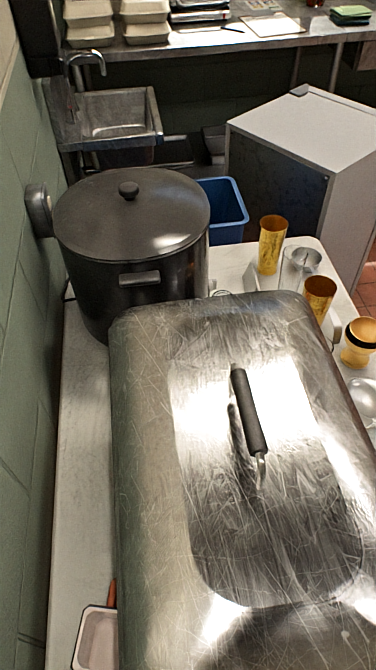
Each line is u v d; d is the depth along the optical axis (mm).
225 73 2645
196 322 659
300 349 625
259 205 1677
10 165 914
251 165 1600
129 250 835
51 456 949
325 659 404
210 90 2706
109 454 900
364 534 464
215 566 447
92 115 1799
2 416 693
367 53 2062
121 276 847
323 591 430
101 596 739
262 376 593
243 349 623
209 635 414
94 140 1512
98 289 900
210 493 494
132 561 476
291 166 1463
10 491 688
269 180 1571
